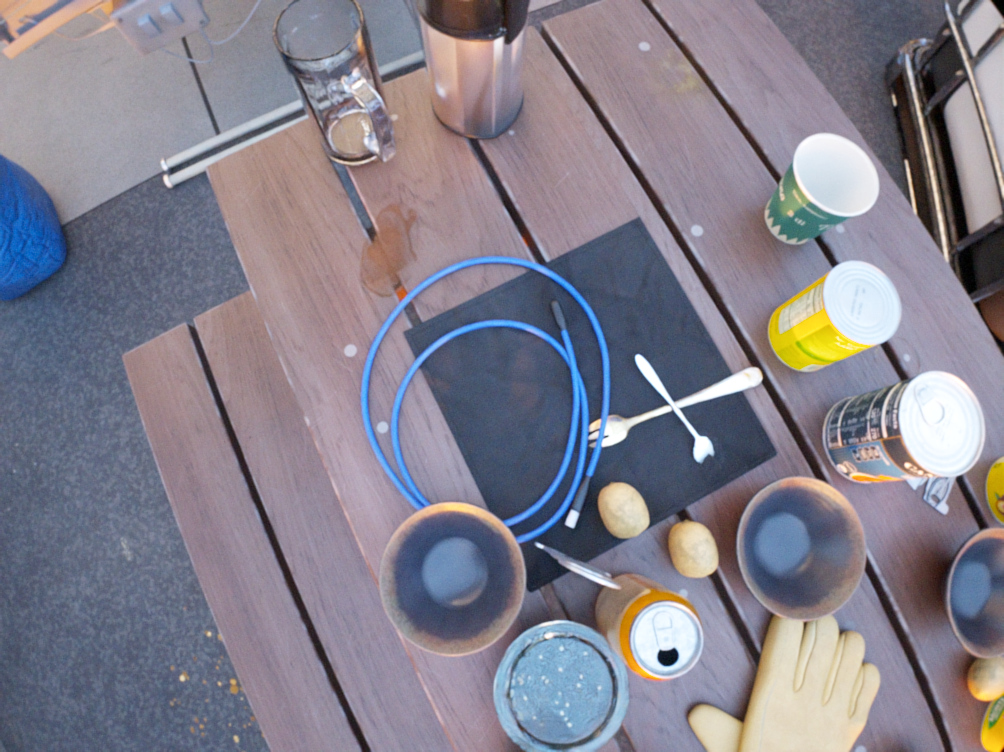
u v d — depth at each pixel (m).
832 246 0.561
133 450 1.229
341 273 0.552
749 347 0.542
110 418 1.245
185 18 0.904
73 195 1.376
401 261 0.555
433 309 0.544
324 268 0.554
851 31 1.504
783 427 0.519
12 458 1.222
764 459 0.511
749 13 0.630
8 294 1.239
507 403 0.523
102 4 0.814
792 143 0.588
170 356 0.834
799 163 0.519
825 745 0.433
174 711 1.104
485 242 0.560
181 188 1.377
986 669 0.436
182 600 1.157
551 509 0.501
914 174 1.394
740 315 0.543
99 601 1.153
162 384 0.824
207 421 0.812
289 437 0.807
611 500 0.461
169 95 1.443
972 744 0.447
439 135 0.587
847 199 0.514
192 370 0.829
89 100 1.446
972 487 0.505
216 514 0.782
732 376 0.526
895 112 1.426
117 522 1.193
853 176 0.502
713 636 0.478
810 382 0.528
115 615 1.147
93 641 1.133
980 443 0.404
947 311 0.546
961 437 0.407
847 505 0.451
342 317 0.542
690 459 0.511
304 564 0.768
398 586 0.450
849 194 0.511
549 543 0.495
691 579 0.489
